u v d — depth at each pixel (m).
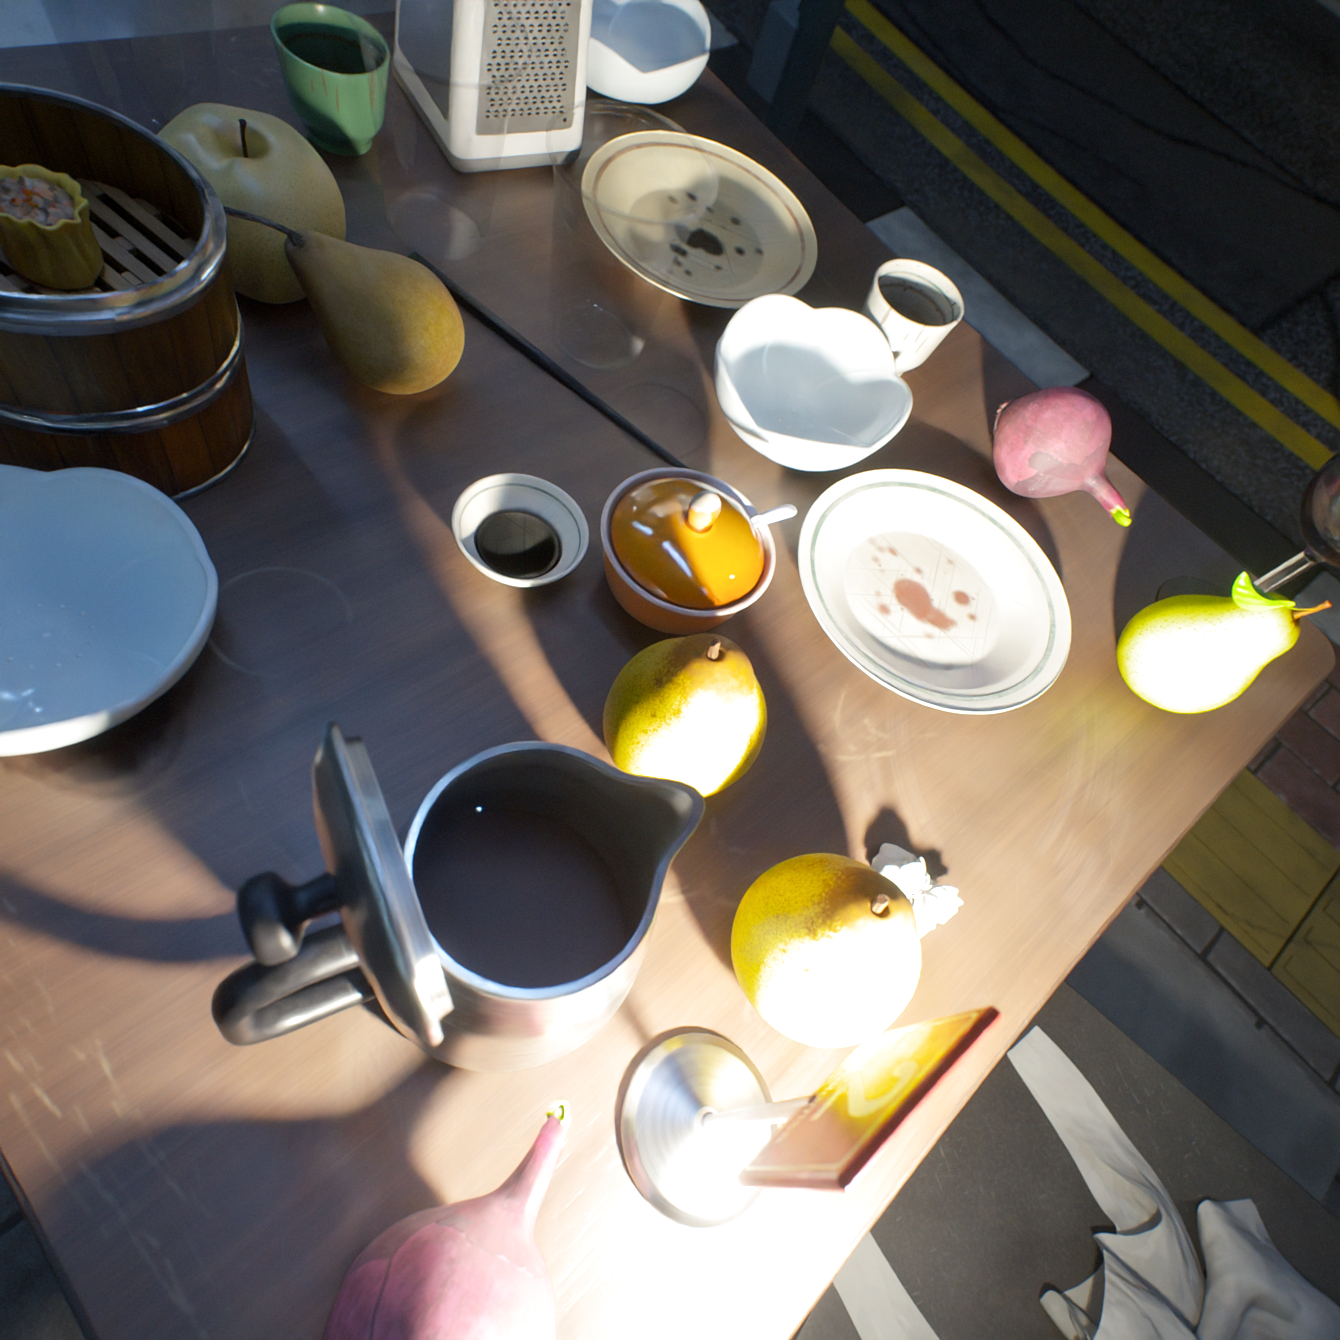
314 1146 0.348
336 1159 0.348
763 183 0.704
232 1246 0.330
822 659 0.523
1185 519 0.667
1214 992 1.360
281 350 0.527
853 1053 0.293
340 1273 0.334
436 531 0.495
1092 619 0.595
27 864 0.370
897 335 0.617
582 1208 0.361
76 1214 0.325
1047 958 0.467
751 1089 0.389
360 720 0.431
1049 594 0.570
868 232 0.742
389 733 0.432
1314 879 1.514
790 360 0.625
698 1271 0.362
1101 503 0.601
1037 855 0.495
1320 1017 1.391
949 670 0.538
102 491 0.417
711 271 0.662
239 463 0.481
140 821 0.387
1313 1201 0.743
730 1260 0.366
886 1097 0.232
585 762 0.335
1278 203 2.607
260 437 0.495
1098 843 0.510
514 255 0.619
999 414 0.620
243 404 0.468
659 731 0.391
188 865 0.383
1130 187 2.465
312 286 0.464
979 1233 0.664
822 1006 0.356
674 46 0.759
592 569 0.511
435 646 0.461
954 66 2.536
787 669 0.513
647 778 0.335
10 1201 0.910
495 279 0.603
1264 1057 1.330
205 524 0.461
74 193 0.392
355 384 0.530
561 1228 0.356
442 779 0.315
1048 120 2.527
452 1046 0.327
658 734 0.392
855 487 0.573
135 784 0.393
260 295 0.519
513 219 0.636
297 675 0.434
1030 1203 0.683
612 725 0.412
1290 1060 1.341
